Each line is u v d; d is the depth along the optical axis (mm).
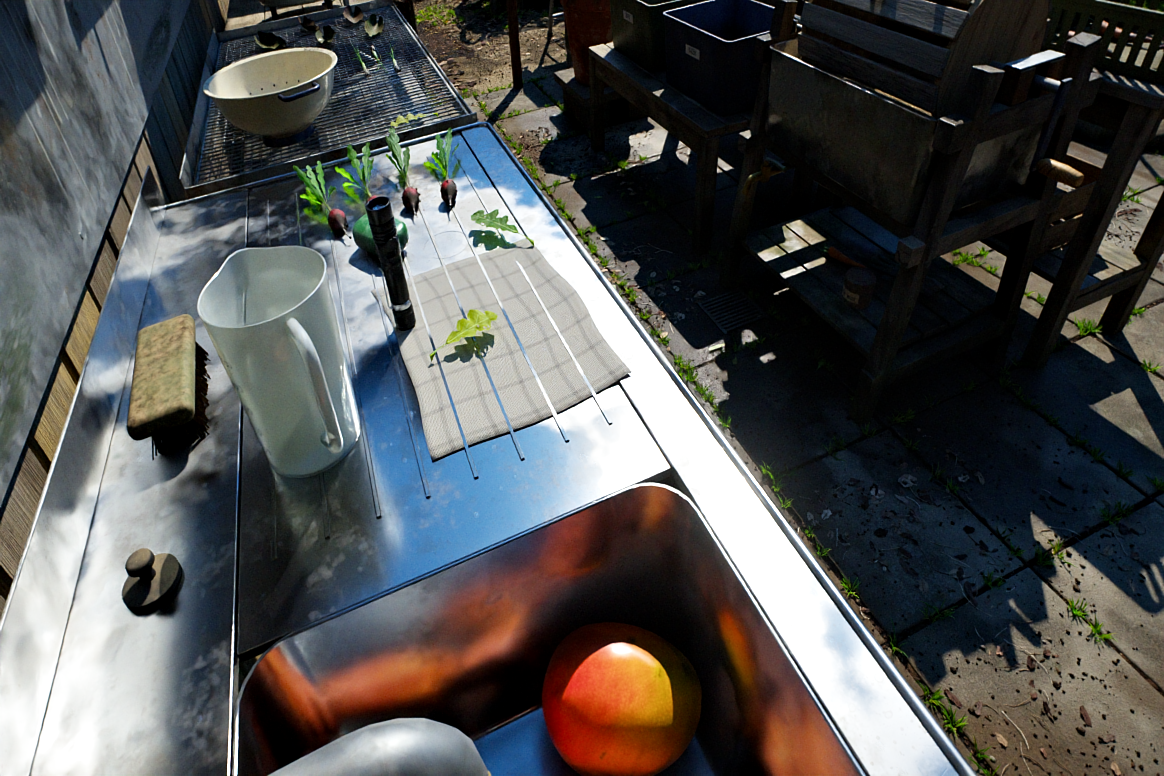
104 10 1062
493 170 1020
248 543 544
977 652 1361
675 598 593
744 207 2218
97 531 566
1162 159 2742
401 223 849
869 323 1904
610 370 654
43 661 463
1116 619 1386
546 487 559
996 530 1564
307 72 1348
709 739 583
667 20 2503
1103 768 1194
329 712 529
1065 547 1521
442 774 172
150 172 994
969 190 1628
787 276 2097
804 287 2046
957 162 1462
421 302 776
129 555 544
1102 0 1602
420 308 766
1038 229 1710
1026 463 1696
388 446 611
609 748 515
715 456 563
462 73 4469
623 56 2966
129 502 587
